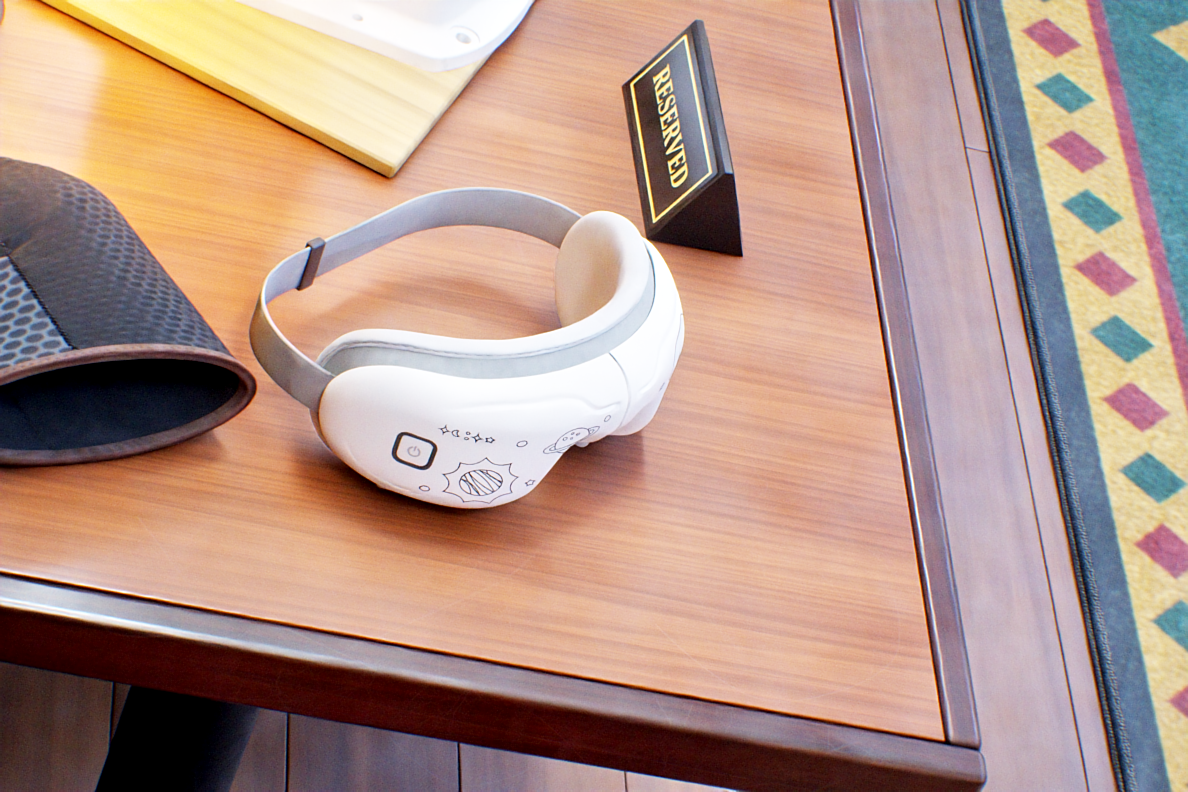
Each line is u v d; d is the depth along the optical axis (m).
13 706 2.429
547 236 1.712
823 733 1.567
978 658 2.763
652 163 1.809
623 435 1.670
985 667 2.758
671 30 1.920
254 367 1.626
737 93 1.896
